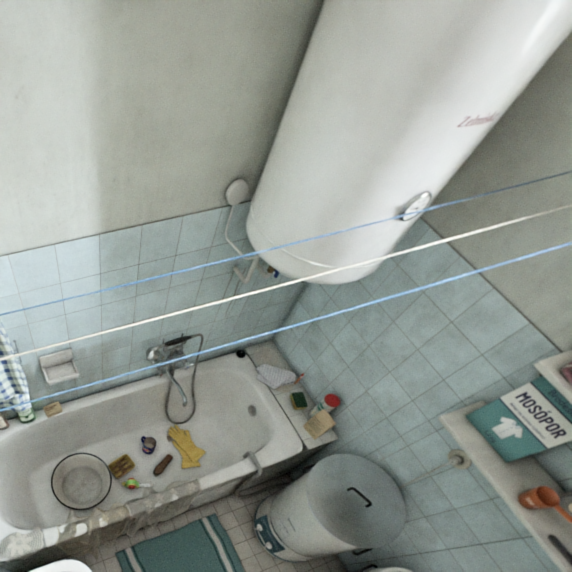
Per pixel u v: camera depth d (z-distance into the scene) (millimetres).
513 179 1005
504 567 1354
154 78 848
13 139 855
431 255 1248
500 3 563
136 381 2029
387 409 1600
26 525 1975
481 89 657
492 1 563
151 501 1750
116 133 921
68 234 1119
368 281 1492
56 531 1684
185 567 2193
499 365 1169
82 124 878
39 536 1670
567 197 925
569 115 880
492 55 615
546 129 920
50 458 2251
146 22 758
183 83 877
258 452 1885
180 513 2146
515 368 1133
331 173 832
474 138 747
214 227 1290
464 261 1166
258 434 2101
